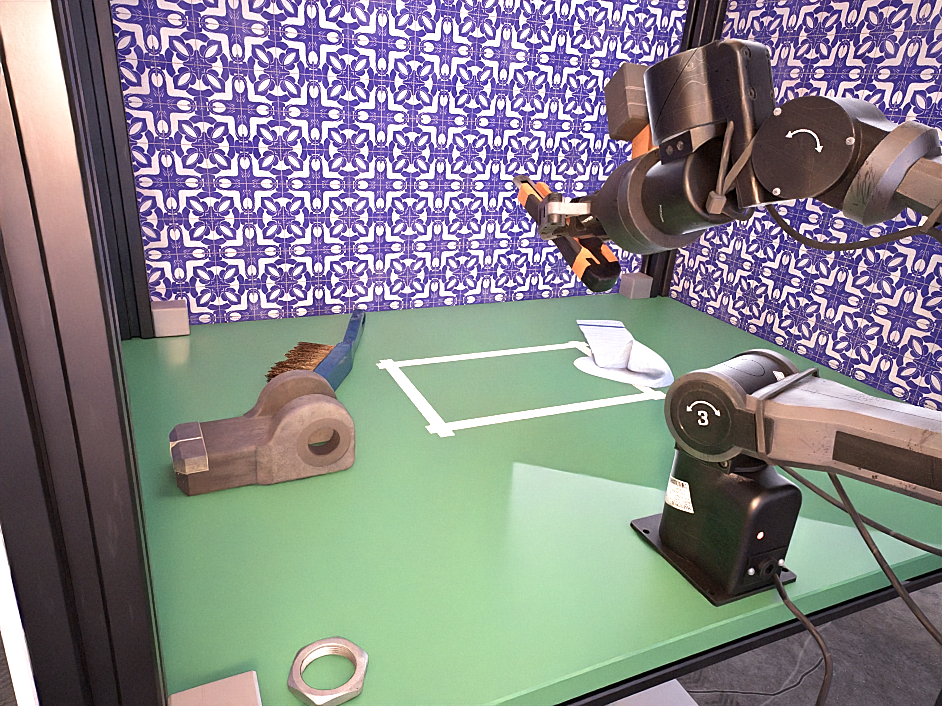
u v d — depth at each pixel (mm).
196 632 403
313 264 905
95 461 229
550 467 603
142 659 266
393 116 876
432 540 496
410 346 852
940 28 731
